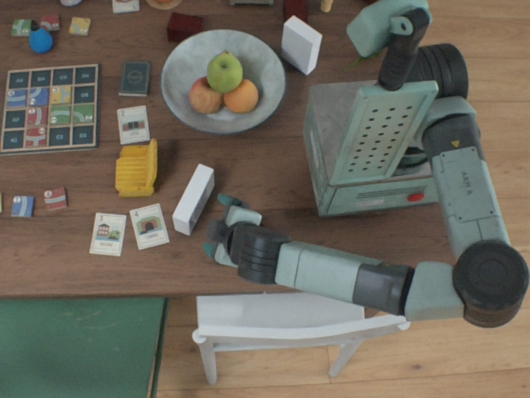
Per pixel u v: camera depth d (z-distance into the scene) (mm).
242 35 1427
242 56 1450
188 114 1389
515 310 835
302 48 1414
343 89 1196
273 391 1926
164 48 1498
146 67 1464
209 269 1301
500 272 816
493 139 2299
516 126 2327
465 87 1002
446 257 1335
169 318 1995
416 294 843
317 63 1502
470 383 1960
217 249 1067
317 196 1247
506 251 829
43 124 1391
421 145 1011
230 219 1050
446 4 2530
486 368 1980
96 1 1544
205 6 1551
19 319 1519
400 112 908
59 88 1426
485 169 906
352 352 1652
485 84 2390
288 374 1948
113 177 1367
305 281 909
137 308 1547
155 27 1520
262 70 1437
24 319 1520
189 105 1412
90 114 1404
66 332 1515
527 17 2532
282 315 1559
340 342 1542
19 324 1515
